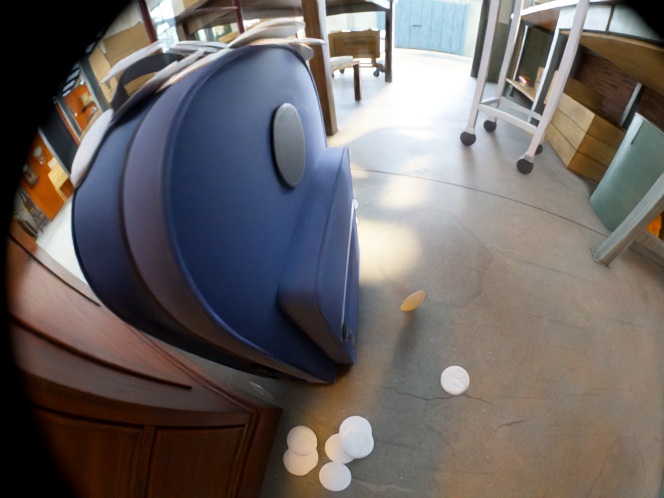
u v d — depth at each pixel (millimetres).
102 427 57
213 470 175
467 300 460
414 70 1988
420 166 713
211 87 63
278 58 110
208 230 84
